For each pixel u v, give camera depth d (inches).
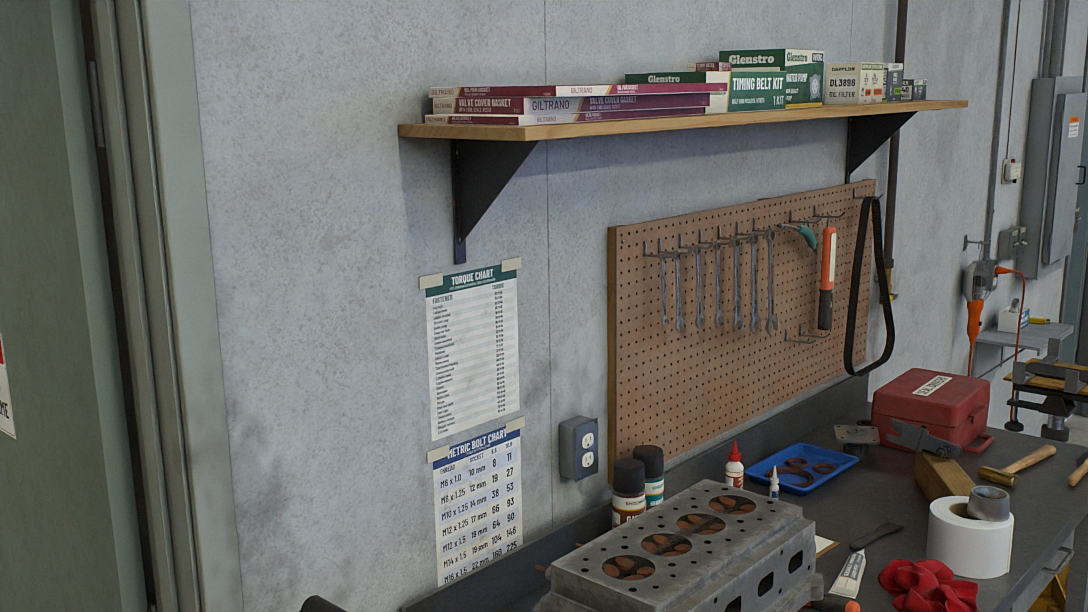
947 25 121.91
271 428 55.85
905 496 89.77
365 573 62.58
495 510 70.99
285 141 54.04
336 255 57.61
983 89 134.40
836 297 106.46
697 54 82.40
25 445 62.64
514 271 69.12
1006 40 136.51
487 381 68.56
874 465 97.09
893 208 113.01
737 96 72.15
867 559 78.11
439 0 60.84
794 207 96.66
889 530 82.38
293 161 54.59
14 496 65.93
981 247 136.20
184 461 52.01
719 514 65.56
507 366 69.89
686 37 80.89
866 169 110.00
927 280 128.34
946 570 73.15
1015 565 76.77
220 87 50.75
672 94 64.30
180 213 49.37
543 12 67.88
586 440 74.98
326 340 57.88
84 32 67.98
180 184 49.16
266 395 55.30
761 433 97.81
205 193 50.25
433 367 64.54
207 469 52.43
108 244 71.19
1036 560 77.61
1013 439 103.46
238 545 55.25
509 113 55.56
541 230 70.74
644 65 77.18
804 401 104.44
